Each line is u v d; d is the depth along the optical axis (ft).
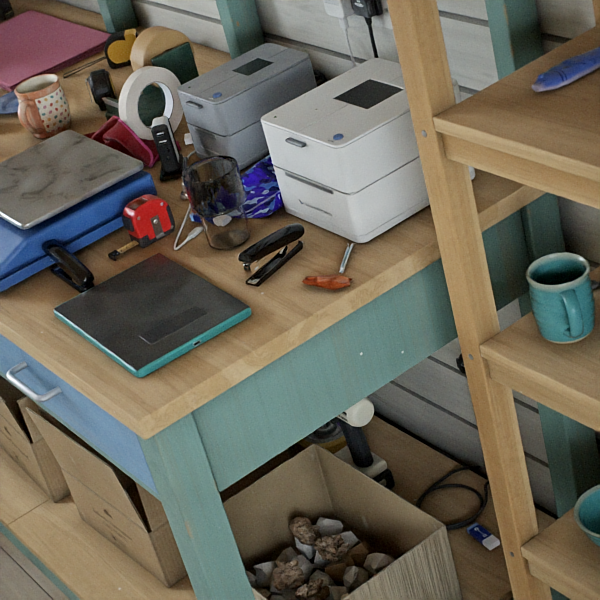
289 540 8.564
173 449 5.909
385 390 9.439
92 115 8.553
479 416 6.194
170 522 6.237
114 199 7.039
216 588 6.286
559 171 4.962
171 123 7.991
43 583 9.677
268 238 6.390
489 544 8.130
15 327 6.569
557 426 7.418
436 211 5.674
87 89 8.942
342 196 6.343
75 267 6.657
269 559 8.501
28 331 6.508
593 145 4.884
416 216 6.551
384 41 7.480
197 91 7.362
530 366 5.701
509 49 6.347
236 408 6.104
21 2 10.843
